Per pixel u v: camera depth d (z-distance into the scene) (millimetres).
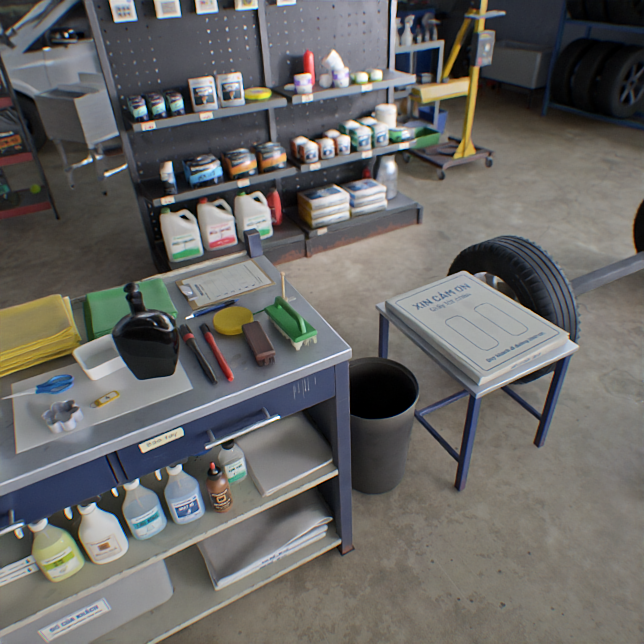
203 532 1316
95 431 1029
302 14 2930
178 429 1083
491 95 6306
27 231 3775
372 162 3659
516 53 5625
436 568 1654
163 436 1073
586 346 2492
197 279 1469
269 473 1443
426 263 3177
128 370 1171
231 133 3079
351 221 3334
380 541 1736
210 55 2810
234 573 1504
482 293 1947
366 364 1861
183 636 1523
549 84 5320
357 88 2996
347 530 1641
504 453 2005
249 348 1219
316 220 3243
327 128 3360
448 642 1481
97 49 2536
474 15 3643
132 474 1087
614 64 4647
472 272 2216
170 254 2964
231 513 1357
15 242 3640
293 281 3074
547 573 1627
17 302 3015
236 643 1502
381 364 1855
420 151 4379
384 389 1912
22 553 1240
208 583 1565
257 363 1174
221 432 1149
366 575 1646
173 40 2690
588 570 1629
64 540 1187
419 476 1937
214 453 1518
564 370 1789
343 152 3147
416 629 1512
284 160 2992
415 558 1684
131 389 1120
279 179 3359
